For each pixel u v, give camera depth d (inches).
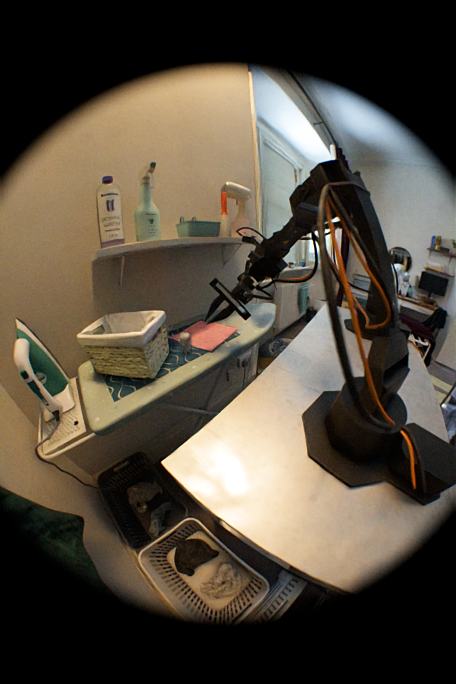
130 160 14.85
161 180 19.45
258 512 6.51
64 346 18.63
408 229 63.52
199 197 25.19
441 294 59.51
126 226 19.48
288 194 67.89
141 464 33.04
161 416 36.53
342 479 7.07
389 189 59.44
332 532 4.87
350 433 7.81
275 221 67.96
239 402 13.51
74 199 12.83
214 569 17.16
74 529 7.84
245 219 27.33
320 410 11.70
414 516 3.82
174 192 21.85
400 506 4.67
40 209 10.37
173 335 26.16
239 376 54.62
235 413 12.58
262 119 36.17
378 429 6.67
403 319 35.23
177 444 42.42
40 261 12.99
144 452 34.51
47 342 16.58
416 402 10.59
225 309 21.33
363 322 22.13
